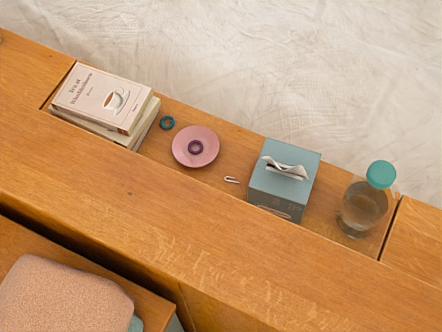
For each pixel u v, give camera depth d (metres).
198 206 0.814
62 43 1.315
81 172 0.845
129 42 1.300
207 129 1.083
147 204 0.817
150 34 1.305
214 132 1.097
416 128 1.212
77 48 1.307
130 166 0.848
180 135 1.080
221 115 1.262
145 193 0.826
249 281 0.758
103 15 1.342
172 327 1.121
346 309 0.737
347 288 0.751
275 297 0.747
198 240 0.788
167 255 0.778
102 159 0.855
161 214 0.809
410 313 0.733
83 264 1.026
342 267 0.765
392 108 1.242
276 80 1.304
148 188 0.830
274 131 1.243
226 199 0.819
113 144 0.868
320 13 1.576
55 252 1.038
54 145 0.869
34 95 1.149
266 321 0.732
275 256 0.775
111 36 1.307
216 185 1.040
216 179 1.046
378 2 1.595
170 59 1.282
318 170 1.052
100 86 1.064
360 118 1.225
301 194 0.924
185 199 0.820
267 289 0.752
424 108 1.236
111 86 1.064
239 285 0.756
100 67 1.302
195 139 1.083
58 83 1.165
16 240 1.051
